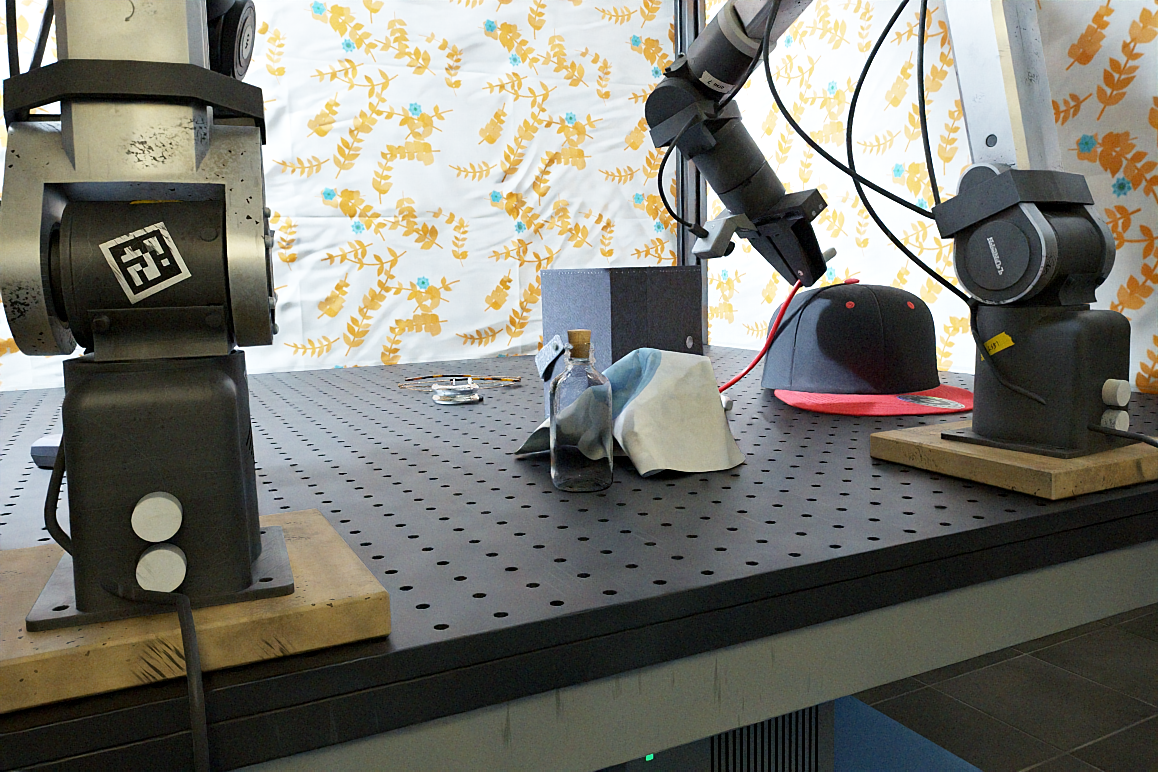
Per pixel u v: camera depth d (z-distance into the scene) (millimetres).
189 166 353
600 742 394
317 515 460
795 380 920
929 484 568
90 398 316
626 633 383
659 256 1603
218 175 356
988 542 478
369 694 335
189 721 306
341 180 1345
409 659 339
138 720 299
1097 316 559
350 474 637
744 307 1517
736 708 426
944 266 1141
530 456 683
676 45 1569
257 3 1271
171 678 315
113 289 336
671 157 1594
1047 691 1833
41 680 297
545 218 1498
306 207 1327
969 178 583
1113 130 935
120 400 319
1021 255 559
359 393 1070
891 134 1202
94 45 344
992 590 500
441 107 1402
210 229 348
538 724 379
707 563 427
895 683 1883
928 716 1744
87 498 318
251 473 377
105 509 320
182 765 308
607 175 1542
